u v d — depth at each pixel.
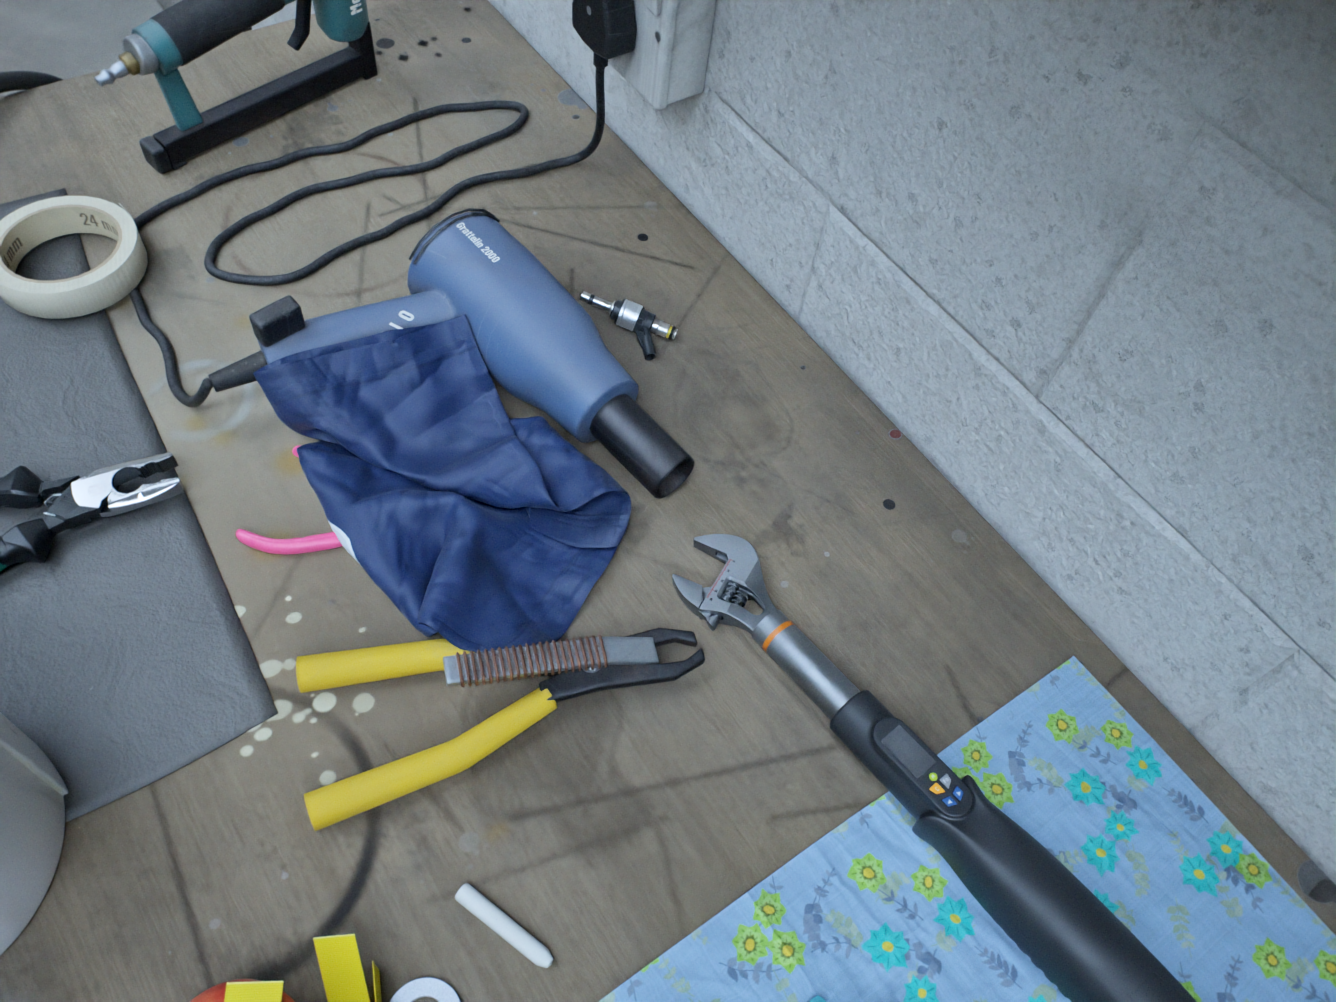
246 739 0.579
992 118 0.574
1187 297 0.521
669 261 0.820
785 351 0.779
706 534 0.682
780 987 0.533
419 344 0.678
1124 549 0.632
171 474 0.666
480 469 0.656
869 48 0.627
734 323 0.790
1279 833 0.607
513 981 0.524
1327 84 0.426
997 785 0.604
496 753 0.588
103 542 0.634
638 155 0.908
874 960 0.545
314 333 0.666
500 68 0.935
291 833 0.553
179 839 0.546
